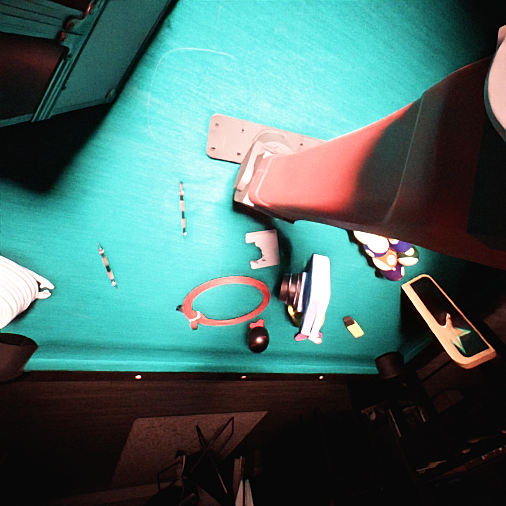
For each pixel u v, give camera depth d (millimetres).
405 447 2234
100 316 486
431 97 72
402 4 297
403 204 66
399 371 859
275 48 297
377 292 629
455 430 1941
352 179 100
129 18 204
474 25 326
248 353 671
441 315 531
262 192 196
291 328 644
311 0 278
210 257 457
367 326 716
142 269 442
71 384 1863
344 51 313
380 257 470
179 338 575
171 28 268
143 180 354
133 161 337
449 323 515
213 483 2276
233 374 637
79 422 2201
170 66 287
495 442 1715
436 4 304
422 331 783
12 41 126
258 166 231
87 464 2749
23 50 135
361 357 825
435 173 58
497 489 2951
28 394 1828
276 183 183
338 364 751
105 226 382
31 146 304
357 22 298
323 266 469
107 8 172
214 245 444
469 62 351
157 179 357
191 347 604
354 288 600
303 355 738
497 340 2317
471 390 4133
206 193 384
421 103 77
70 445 2414
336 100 345
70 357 488
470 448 1809
